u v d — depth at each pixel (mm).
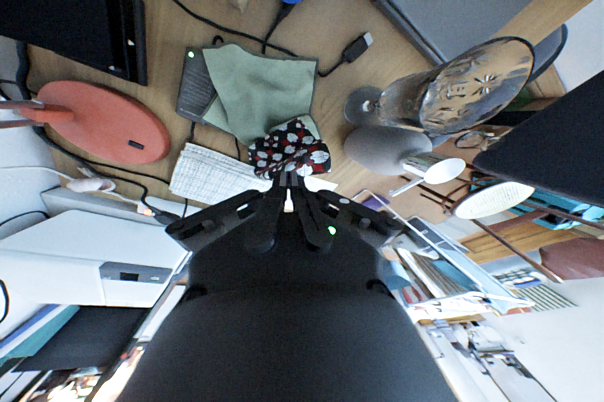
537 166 345
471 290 666
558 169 320
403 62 215
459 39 183
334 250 65
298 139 253
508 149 396
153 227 415
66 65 201
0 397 569
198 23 181
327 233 65
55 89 201
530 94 765
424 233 1475
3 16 134
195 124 248
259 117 218
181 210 369
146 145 258
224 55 183
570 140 321
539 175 338
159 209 347
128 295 429
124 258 331
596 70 566
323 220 75
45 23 143
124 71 187
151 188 349
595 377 1484
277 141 253
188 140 277
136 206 408
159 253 370
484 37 183
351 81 228
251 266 58
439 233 1391
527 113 426
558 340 1701
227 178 320
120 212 386
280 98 228
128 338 728
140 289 399
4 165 266
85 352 662
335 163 327
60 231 320
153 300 475
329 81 226
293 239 70
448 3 163
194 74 193
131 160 276
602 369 1479
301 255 63
